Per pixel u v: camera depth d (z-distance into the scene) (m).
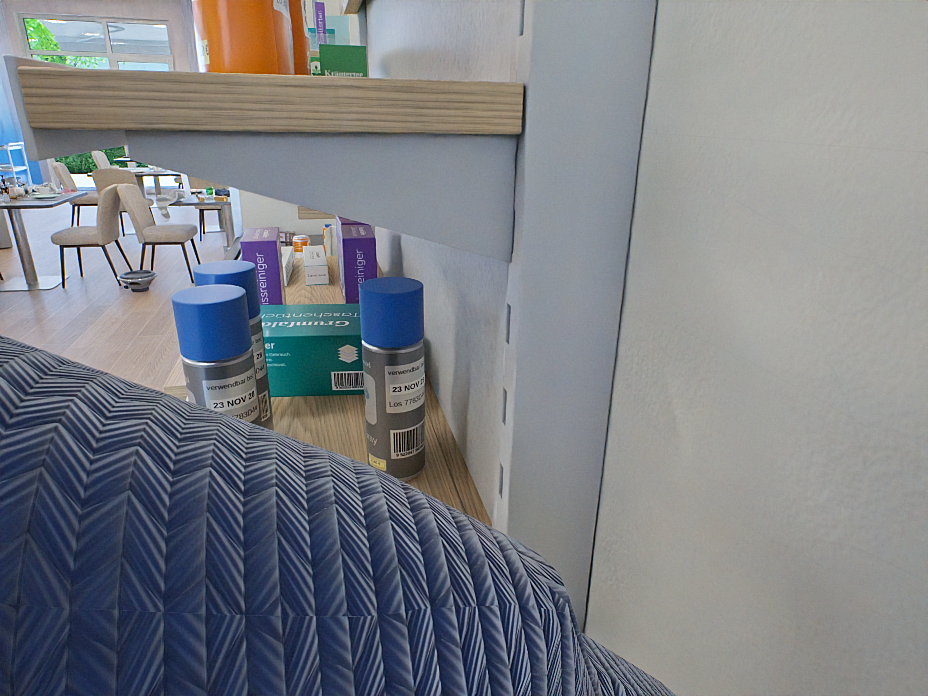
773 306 0.208
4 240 6.456
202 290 0.425
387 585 0.062
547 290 0.299
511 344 0.312
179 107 0.234
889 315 0.165
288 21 0.392
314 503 0.063
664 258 0.273
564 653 0.077
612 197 0.289
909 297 0.159
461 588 0.068
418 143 0.271
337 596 0.058
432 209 0.284
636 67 0.269
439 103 0.256
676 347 0.268
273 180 0.262
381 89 0.249
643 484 0.306
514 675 0.068
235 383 0.425
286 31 0.379
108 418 0.057
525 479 0.338
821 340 0.189
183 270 5.748
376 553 0.063
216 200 5.006
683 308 0.261
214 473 0.059
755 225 0.214
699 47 0.238
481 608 0.069
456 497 0.470
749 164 0.215
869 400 0.174
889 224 0.164
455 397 0.539
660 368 0.282
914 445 0.161
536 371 0.314
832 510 0.189
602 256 0.299
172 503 0.054
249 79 0.236
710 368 0.245
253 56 0.349
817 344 0.191
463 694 0.063
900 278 0.162
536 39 0.255
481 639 0.067
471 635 0.066
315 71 1.012
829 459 0.189
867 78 0.167
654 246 0.280
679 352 0.266
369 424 0.474
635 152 0.284
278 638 0.053
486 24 0.366
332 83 0.244
